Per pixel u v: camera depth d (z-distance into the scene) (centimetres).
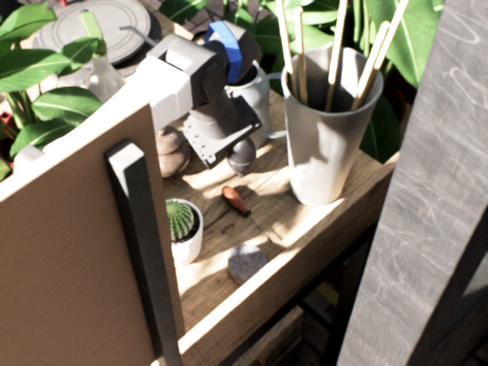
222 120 88.1
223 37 82.3
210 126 88.6
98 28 115.4
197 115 86.0
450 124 40.0
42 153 68.9
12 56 83.1
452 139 40.6
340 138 101.8
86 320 64.0
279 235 116.6
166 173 121.6
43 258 53.1
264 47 178.1
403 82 223.9
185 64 76.3
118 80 125.4
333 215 104.0
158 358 80.5
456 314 84.3
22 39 89.0
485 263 88.5
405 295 55.1
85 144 48.4
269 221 118.5
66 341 63.7
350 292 152.5
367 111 98.6
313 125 100.0
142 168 51.0
